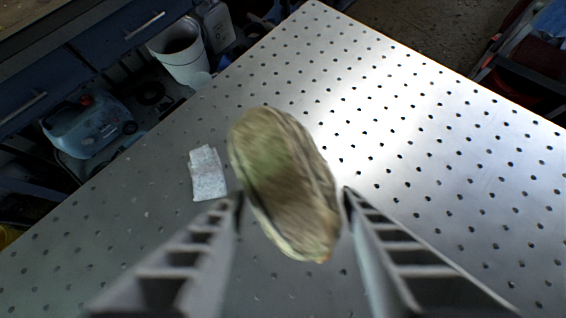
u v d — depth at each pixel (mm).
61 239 545
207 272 70
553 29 771
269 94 679
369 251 80
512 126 611
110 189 587
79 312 487
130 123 1269
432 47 1725
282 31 773
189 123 651
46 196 901
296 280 494
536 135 599
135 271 67
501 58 990
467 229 520
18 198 1393
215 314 76
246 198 565
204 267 68
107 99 1186
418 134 612
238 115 655
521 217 526
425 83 673
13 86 639
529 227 517
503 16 1815
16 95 654
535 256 495
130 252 528
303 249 96
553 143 589
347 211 107
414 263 76
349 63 711
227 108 666
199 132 639
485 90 656
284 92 679
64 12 638
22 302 499
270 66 718
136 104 1407
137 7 745
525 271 485
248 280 498
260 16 1717
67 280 511
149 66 1518
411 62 703
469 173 568
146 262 70
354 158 594
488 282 480
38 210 1369
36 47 611
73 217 563
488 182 558
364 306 472
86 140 1166
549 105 1505
